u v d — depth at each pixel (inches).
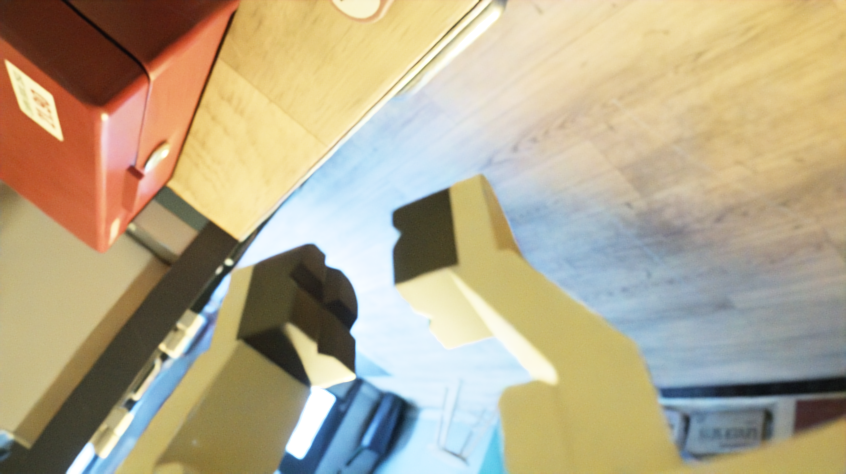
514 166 59.77
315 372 3.04
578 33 43.47
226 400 2.66
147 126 9.58
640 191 54.12
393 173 71.62
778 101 39.55
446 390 136.43
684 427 79.95
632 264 63.95
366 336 133.82
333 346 2.99
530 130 54.43
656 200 54.05
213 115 12.50
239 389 2.73
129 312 17.99
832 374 62.23
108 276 17.93
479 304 2.31
